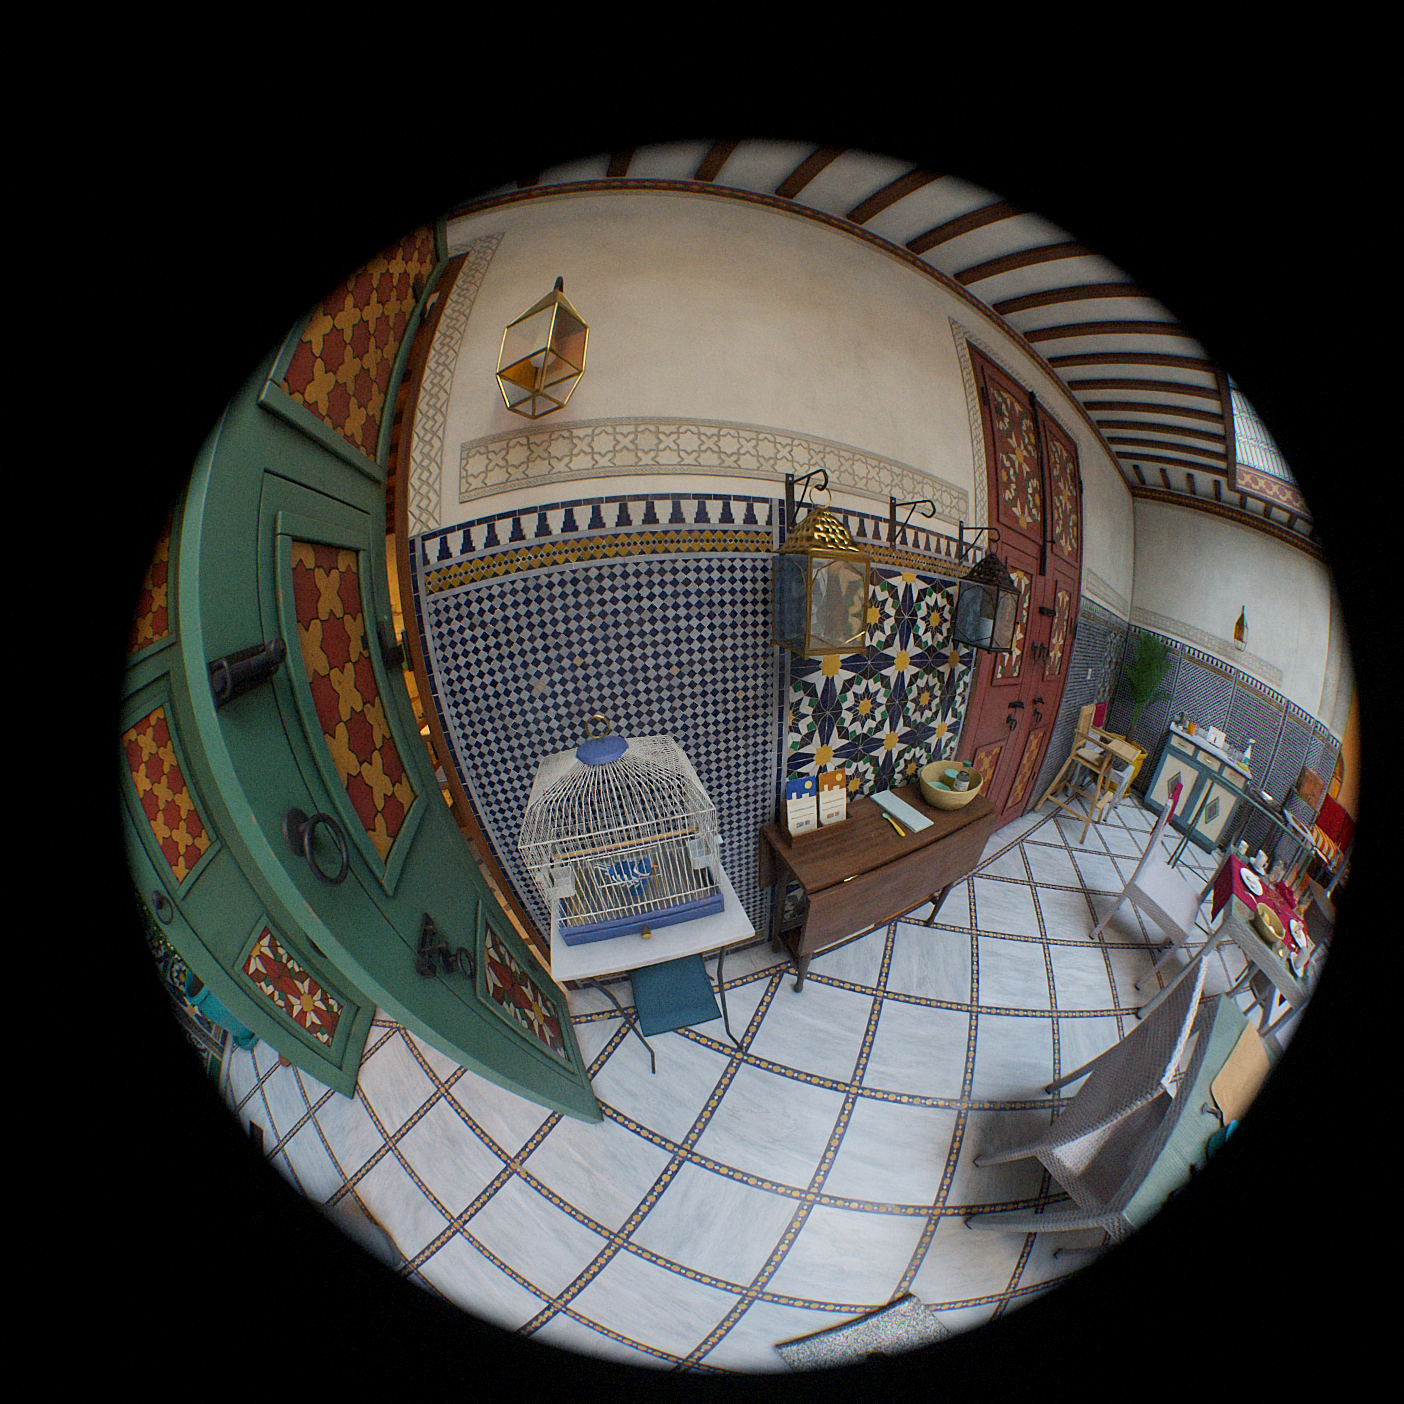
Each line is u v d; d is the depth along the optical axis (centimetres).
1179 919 64.2
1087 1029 73.8
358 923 25.9
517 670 71.6
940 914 156.4
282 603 15.2
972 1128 59.2
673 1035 110.6
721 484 69.3
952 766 130.2
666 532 70.6
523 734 78.2
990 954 128.3
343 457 17.6
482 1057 39.6
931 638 110.9
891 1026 108.0
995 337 53.3
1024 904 149.9
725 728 97.9
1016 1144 45.0
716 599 81.8
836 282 38.6
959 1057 88.1
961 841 110.9
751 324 46.6
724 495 70.6
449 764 72.8
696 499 69.1
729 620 85.3
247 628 9.9
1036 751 186.7
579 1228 31.4
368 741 40.3
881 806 121.8
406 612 54.2
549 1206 36.6
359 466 23.2
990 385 68.8
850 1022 112.6
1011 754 171.0
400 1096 51.2
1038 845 190.0
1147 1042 25.2
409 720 59.2
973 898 161.9
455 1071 74.6
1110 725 255.5
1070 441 92.2
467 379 32.8
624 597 74.1
